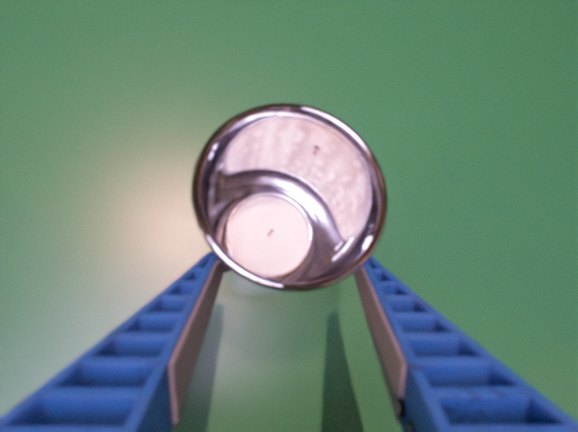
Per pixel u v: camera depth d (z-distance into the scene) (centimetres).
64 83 22.0
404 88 26.4
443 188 24.7
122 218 20.5
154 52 23.6
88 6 23.7
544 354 22.8
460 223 24.2
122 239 20.2
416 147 25.2
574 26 31.3
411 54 27.3
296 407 19.5
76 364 9.0
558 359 22.9
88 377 9.2
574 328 23.6
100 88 22.3
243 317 20.2
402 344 9.8
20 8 22.8
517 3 30.8
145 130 22.1
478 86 27.7
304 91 24.8
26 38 22.3
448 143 25.8
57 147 20.9
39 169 20.4
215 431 18.5
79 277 19.3
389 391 10.4
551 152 27.2
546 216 25.6
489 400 8.2
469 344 9.9
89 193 20.5
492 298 23.2
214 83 23.8
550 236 25.2
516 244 24.6
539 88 28.7
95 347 9.6
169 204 21.2
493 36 29.3
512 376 8.7
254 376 19.5
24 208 19.7
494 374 9.1
